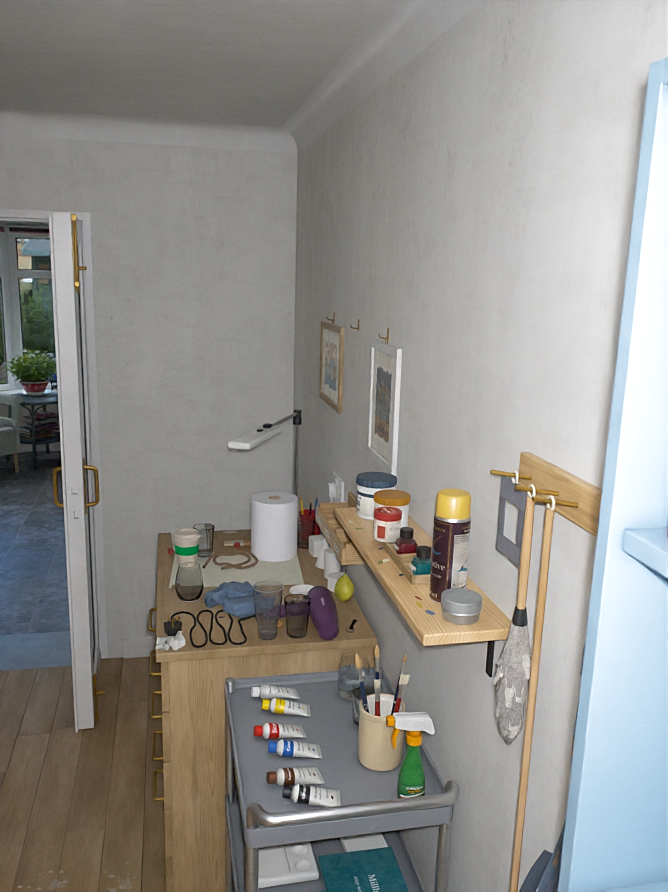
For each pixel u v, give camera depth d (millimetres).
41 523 5592
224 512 3680
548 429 1201
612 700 674
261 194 3388
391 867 1800
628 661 668
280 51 2106
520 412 1295
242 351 3526
